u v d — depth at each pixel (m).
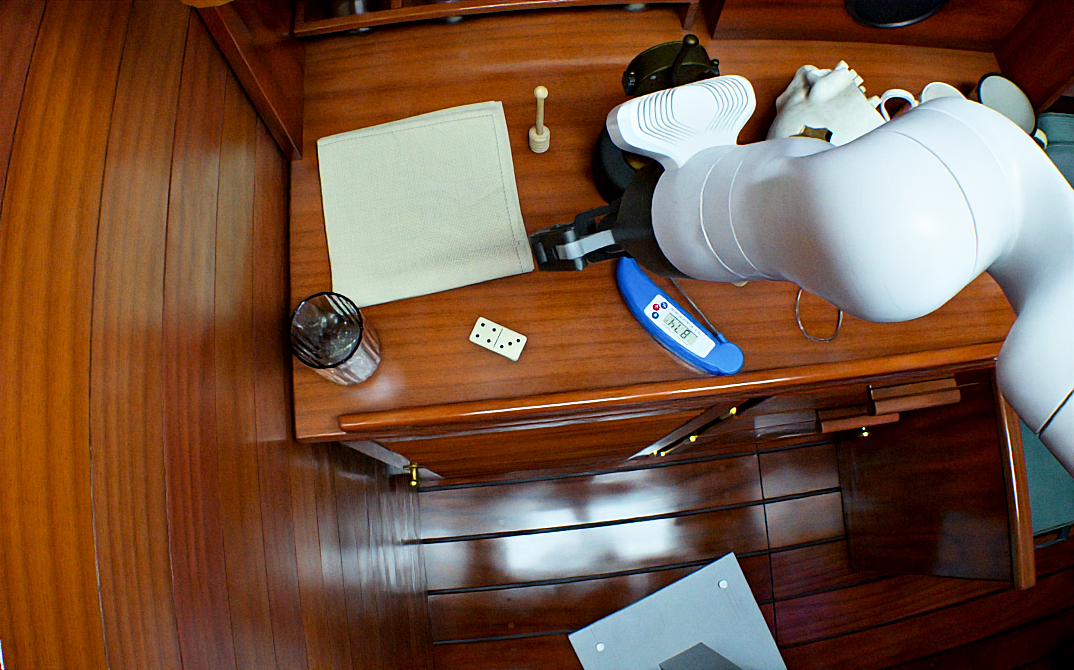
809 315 0.724
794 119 0.652
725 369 0.693
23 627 0.250
